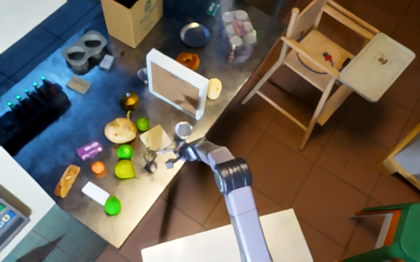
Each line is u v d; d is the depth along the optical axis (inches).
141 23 67.82
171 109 64.29
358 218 98.76
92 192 55.79
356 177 103.73
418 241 72.90
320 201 99.64
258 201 97.83
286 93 113.46
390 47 85.67
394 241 74.78
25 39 112.04
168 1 76.46
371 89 80.23
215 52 70.55
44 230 54.04
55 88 62.98
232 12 75.21
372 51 84.73
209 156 40.05
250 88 112.95
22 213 44.37
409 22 130.44
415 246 72.43
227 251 54.11
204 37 71.66
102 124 61.75
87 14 118.45
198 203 95.95
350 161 105.65
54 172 57.55
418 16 131.95
